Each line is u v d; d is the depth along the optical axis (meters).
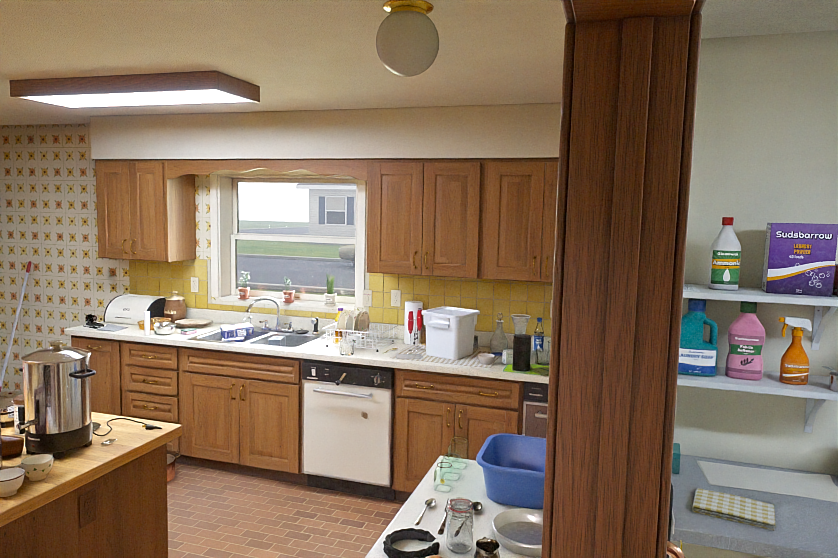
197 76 2.965
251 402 4.098
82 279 5.187
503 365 3.680
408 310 4.180
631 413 0.748
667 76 0.703
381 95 3.477
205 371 4.177
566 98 0.742
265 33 2.292
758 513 1.892
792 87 2.171
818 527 1.852
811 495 2.058
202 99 3.277
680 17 0.693
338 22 2.135
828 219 2.174
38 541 1.999
